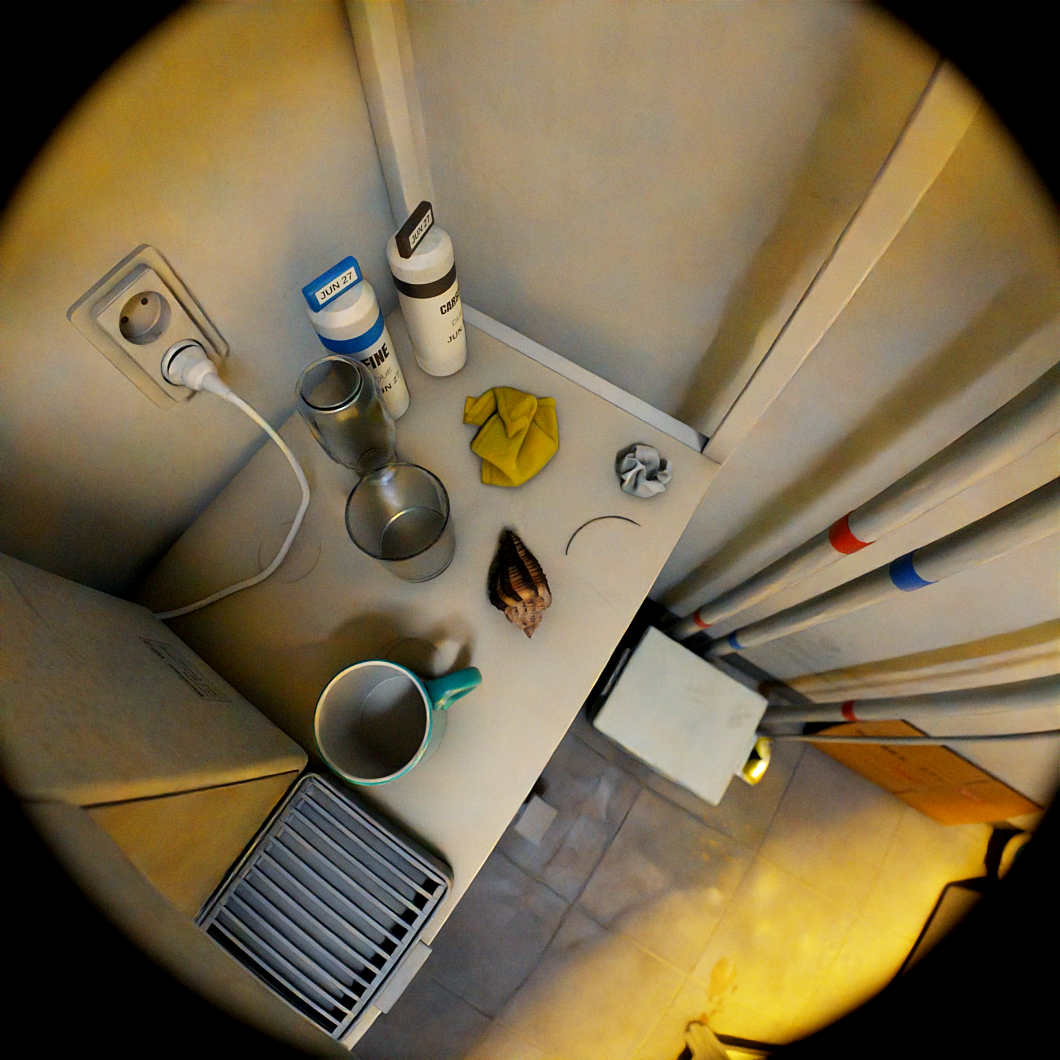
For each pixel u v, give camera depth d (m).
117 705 0.247
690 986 0.994
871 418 0.457
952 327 0.346
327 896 0.367
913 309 0.355
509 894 1.070
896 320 0.370
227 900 0.344
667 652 0.971
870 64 0.251
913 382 0.401
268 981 0.325
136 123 0.271
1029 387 0.279
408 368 0.558
